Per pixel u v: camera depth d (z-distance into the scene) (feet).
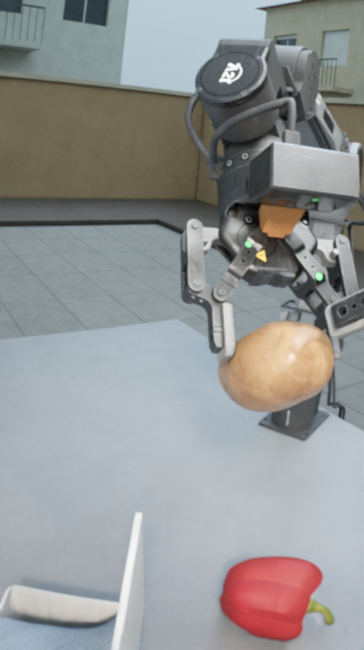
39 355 3.131
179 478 2.111
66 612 1.166
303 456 2.350
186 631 1.297
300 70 1.612
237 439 2.466
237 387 1.184
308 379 1.116
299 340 1.138
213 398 2.863
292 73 1.621
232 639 1.278
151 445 2.342
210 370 3.216
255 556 1.666
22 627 0.981
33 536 1.628
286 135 1.257
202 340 3.678
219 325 1.232
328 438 2.521
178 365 3.242
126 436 2.392
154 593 1.446
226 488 2.070
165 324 3.909
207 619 1.354
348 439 2.517
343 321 1.038
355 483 2.142
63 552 1.577
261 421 2.623
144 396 2.805
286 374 1.106
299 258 1.360
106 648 0.926
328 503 1.997
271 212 1.322
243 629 1.320
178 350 3.468
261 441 2.463
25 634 0.958
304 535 1.792
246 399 1.183
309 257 1.370
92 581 1.462
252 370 1.139
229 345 1.195
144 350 3.409
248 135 1.467
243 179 1.416
